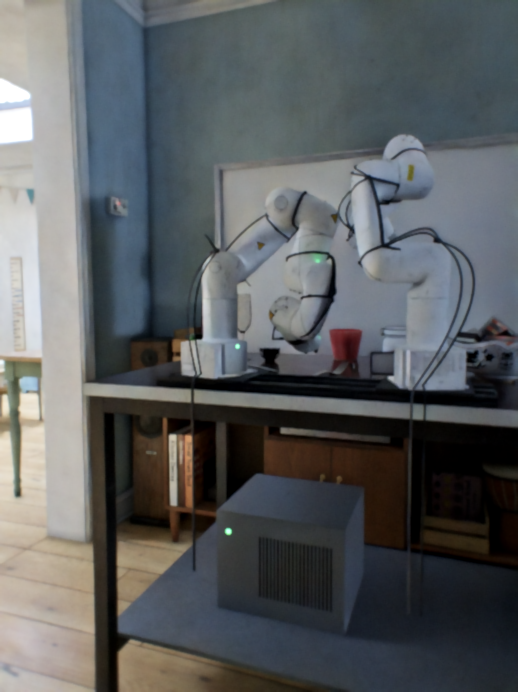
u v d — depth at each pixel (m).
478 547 1.874
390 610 1.422
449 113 2.190
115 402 1.232
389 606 1.440
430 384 0.987
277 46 2.413
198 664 1.554
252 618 1.385
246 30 2.457
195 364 1.158
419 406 0.987
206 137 2.569
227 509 1.412
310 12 2.350
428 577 1.589
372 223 1.014
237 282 1.256
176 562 1.675
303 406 1.065
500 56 2.112
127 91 2.518
